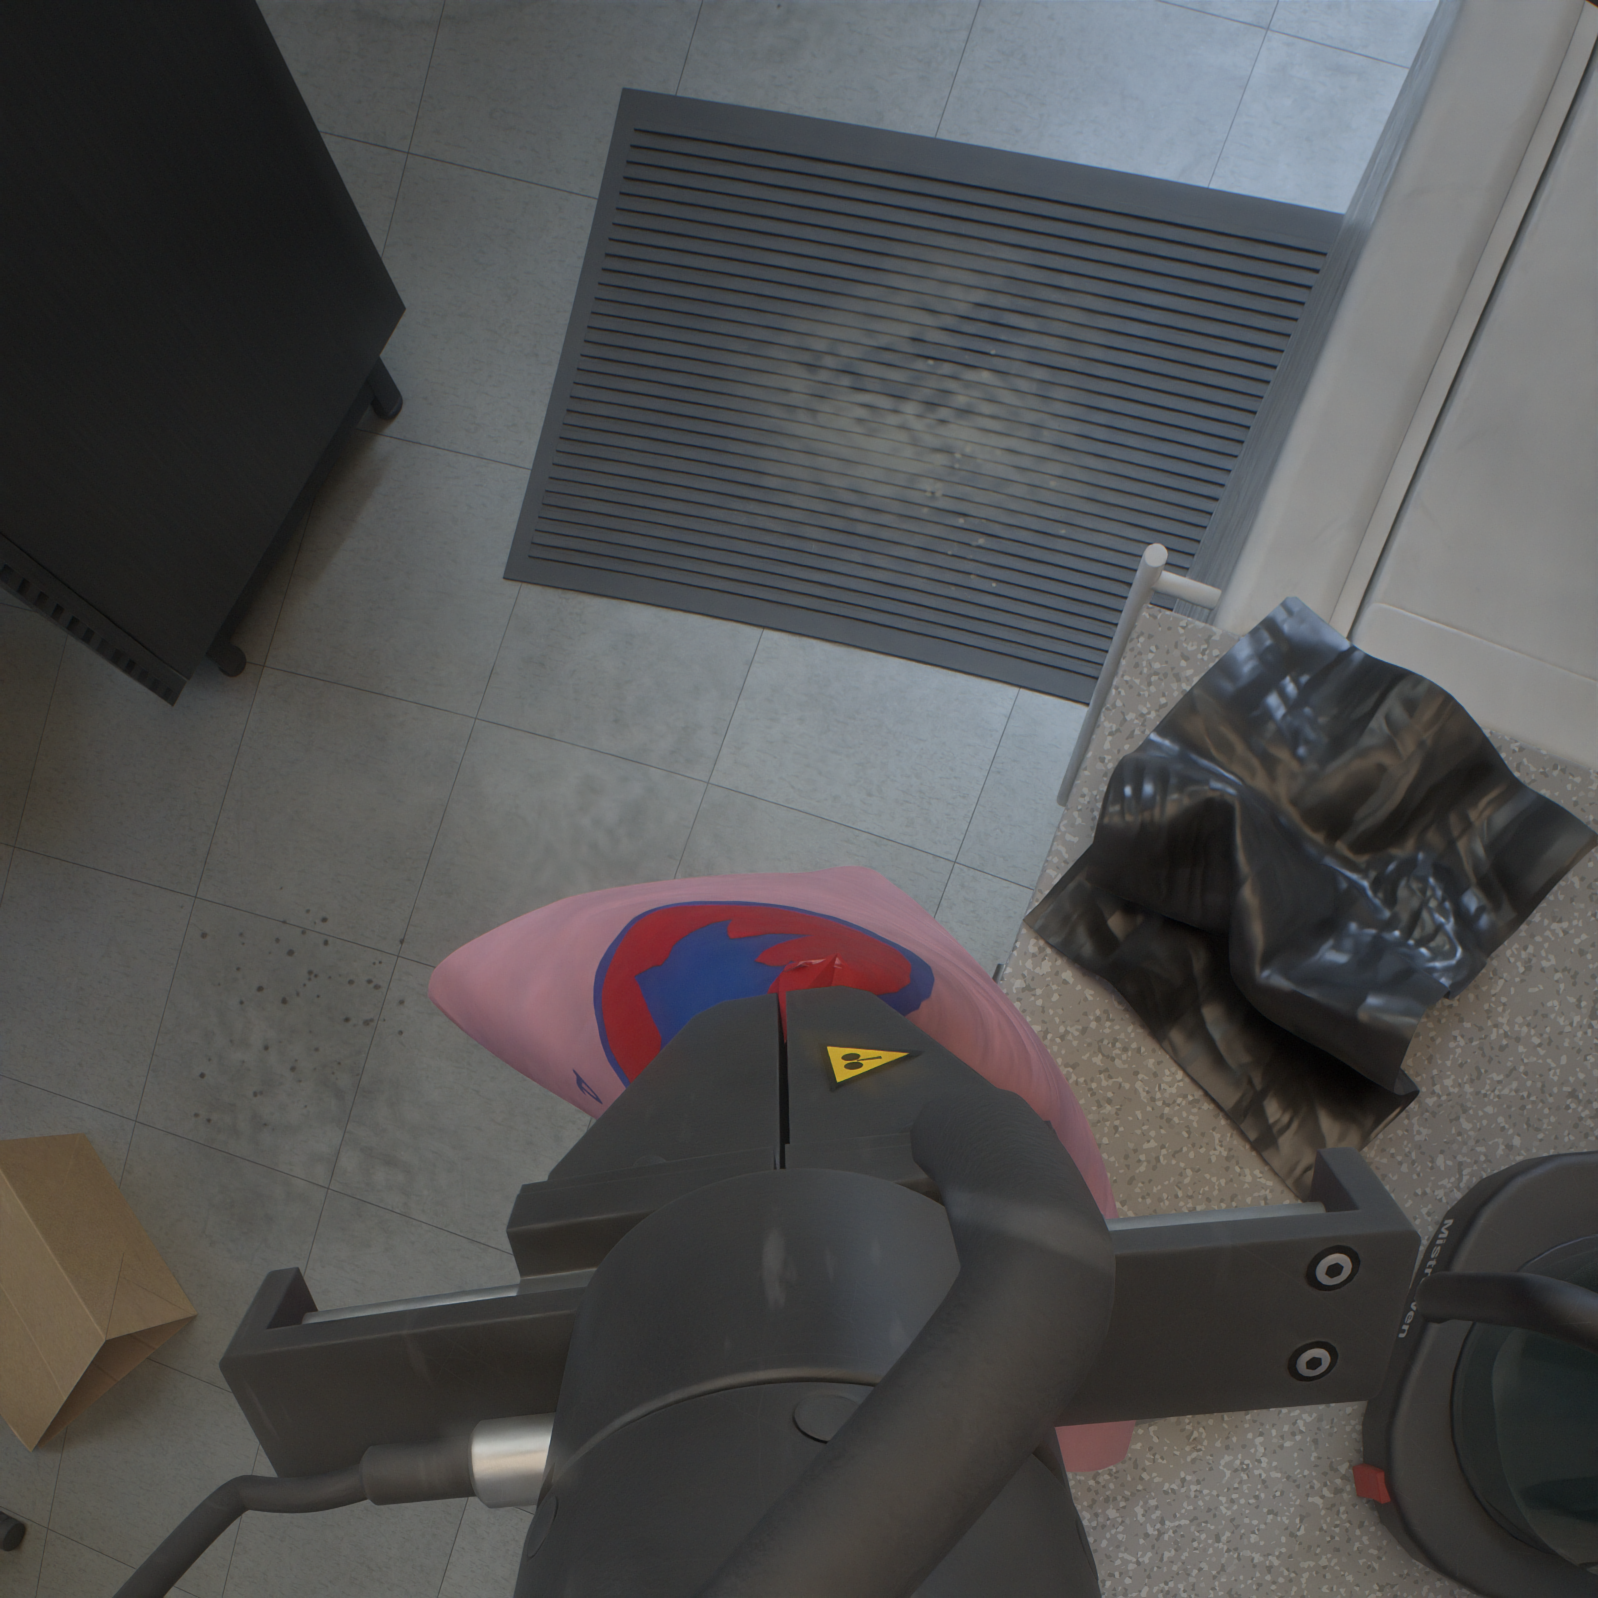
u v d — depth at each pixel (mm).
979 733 1241
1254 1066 467
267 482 1145
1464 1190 468
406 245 1209
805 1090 176
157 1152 1515
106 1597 1681
